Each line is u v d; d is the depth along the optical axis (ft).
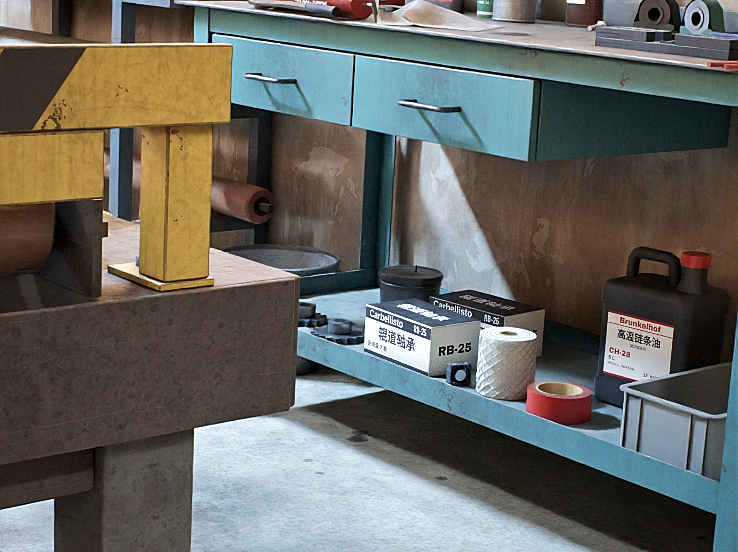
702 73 7.440
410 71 8.986
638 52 7.882
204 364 3.873
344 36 9.411
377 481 9.793
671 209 9.988
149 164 3.777
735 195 9.602
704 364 9.028
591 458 8.227
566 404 8.804
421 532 8.999
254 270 4.071
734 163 9.584
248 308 3.926
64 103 3.461
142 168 3.803
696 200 9.831
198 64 3.665
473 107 8.626
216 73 3.702
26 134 3.418
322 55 9.576
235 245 13.668
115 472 3.870
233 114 12.772
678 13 9.482
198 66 3.666
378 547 8.747
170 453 3.967
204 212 3.815
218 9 10.363
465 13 10.877
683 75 7.526
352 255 12.462
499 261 11.213
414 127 9.008
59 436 3.645
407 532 8.988
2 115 3.369
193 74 3.662
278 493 9.495
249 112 12.871
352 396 11.546
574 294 10.694
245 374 3.962
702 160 9.765
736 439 7.486
